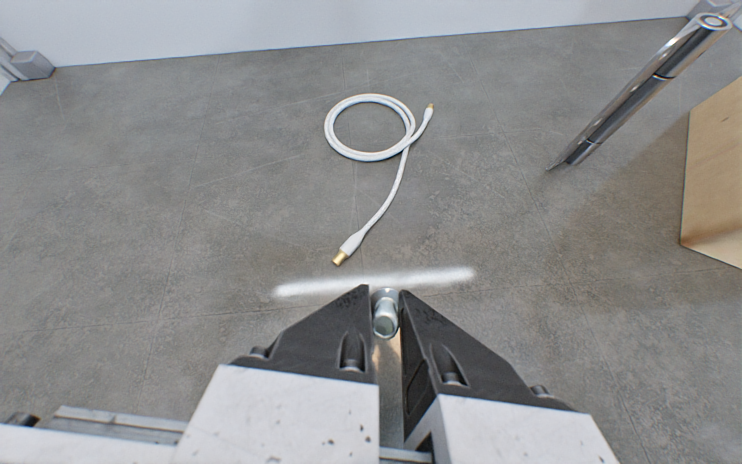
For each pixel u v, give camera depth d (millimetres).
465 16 402
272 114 357
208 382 220
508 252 262
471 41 416
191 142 339
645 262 254
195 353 230
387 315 105
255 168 317
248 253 270
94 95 385
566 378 214
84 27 374
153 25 379
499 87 368
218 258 268
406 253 265
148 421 68
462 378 79
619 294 242
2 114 372
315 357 77
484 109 350
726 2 395
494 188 295
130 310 248
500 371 84
